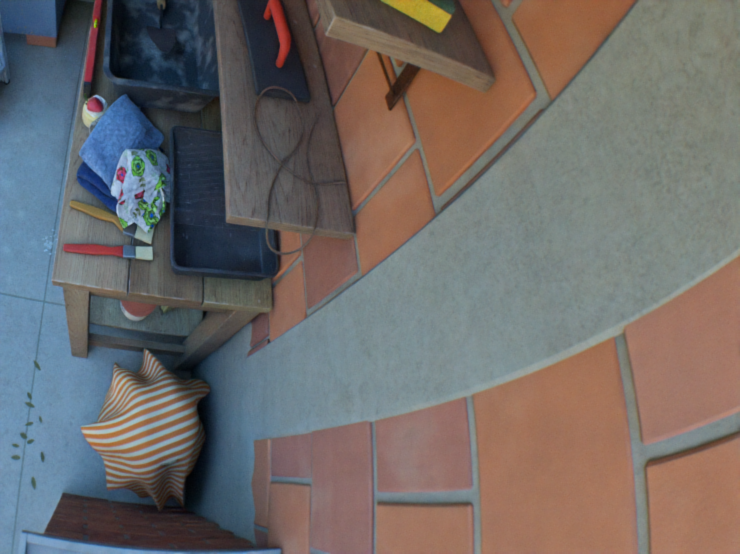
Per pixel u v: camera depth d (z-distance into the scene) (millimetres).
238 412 1062
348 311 617
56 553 662
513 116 308
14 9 2185
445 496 330
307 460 669
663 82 124
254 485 879
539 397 234
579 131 217
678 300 105
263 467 852
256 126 696
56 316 1750
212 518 1107
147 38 1293
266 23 808
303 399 723
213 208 1015
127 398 1216
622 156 169
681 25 102
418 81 483
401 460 421
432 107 451
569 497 170
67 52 2415
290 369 802
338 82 730
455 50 335
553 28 247
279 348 874
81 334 1345
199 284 959
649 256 136
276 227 633
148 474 1103
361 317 576
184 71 1241
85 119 1117
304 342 760
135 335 1736
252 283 966
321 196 647
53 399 1598
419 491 373
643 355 131
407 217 497
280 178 657
